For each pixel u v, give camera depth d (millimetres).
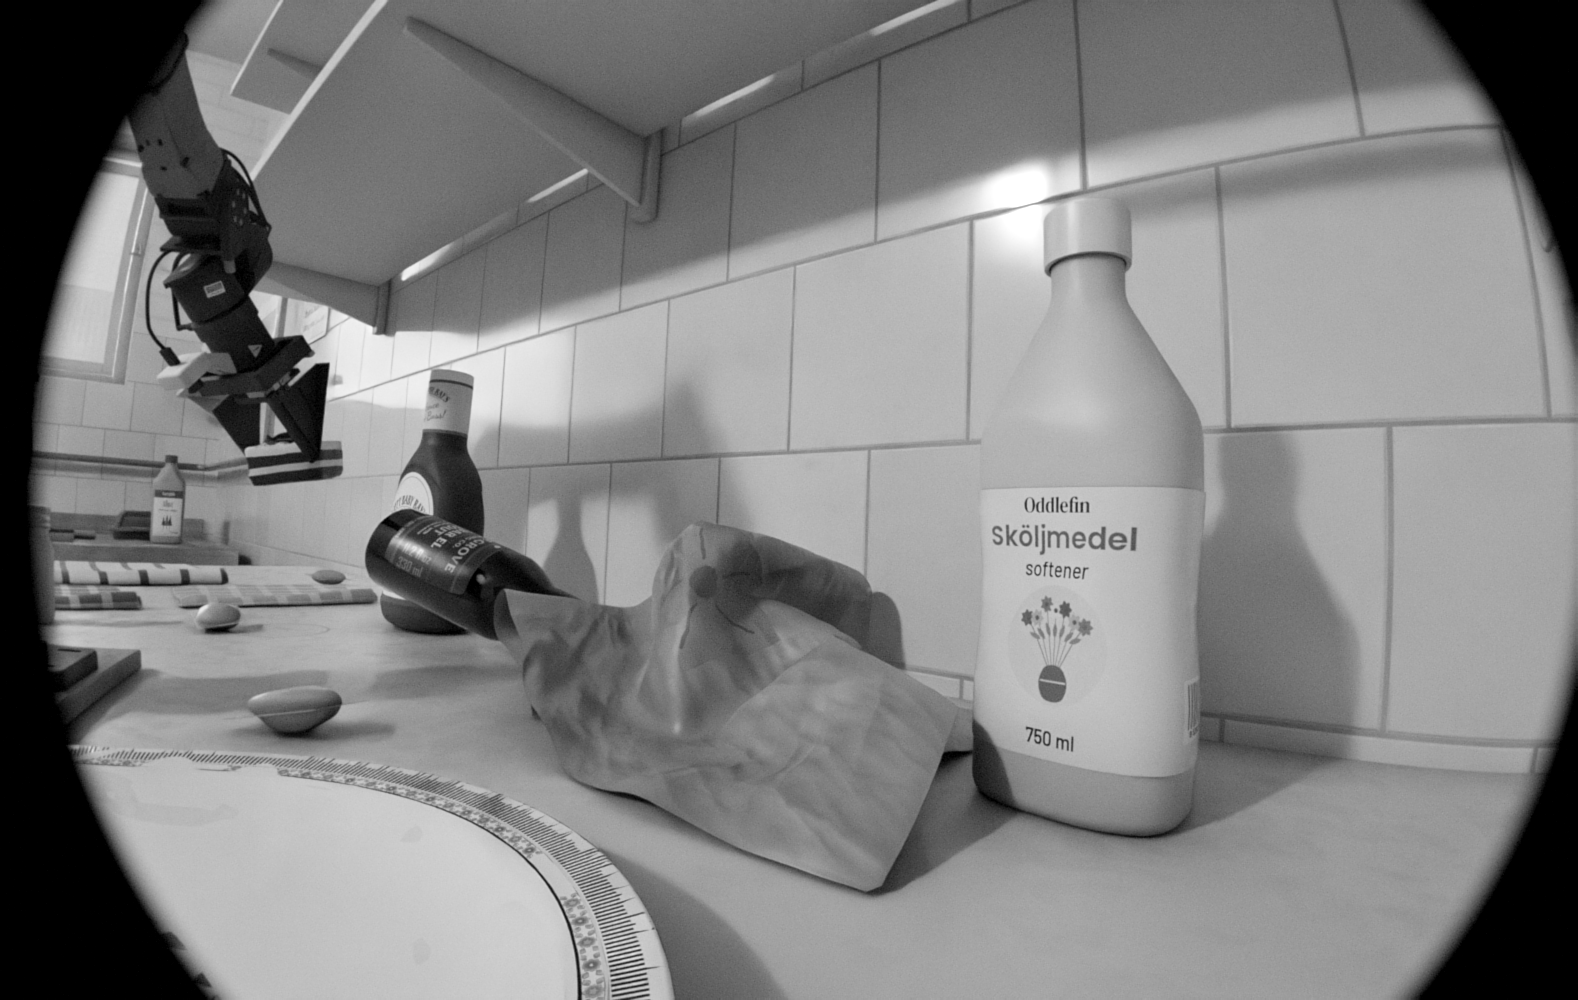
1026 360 268
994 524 265
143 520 1789
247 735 277
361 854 169
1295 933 159
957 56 462
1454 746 276
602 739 302
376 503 1050
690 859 205
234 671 386
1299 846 211
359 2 835
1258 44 344
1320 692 316
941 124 467
